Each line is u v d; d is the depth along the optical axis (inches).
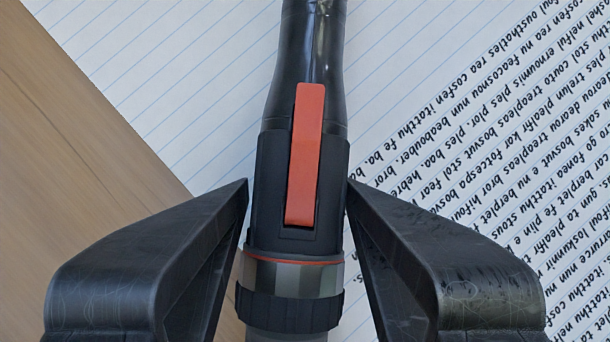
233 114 6.37
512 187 6.57
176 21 6.38
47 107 6.28
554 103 6.65
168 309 3.02
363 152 6.46
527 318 2.79
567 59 6.69
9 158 6.22
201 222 3.86
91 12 6.31
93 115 6.31
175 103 6.33
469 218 6.51
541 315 2.79
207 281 4.47
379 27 6.54
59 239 6.22
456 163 6.53
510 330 2.81
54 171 6.25
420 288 3.08
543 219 6.58
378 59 6.53
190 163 6.31
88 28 6.30
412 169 6.49
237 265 6.34
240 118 6.38
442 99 6.56
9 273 6.16
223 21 6.42
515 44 6.65
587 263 6.59
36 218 6.21
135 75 6.32
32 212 6.21
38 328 6.16
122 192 6.29
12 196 6.20
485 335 2.78
